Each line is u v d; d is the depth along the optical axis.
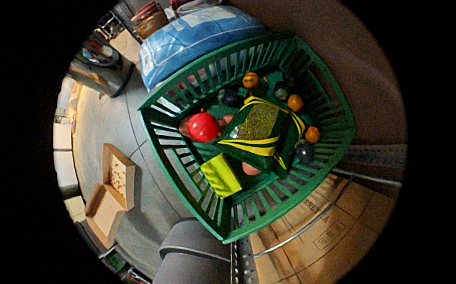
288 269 0.103
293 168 0.312
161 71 0.180
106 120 0.441
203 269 0.169
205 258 0.220
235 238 0.140
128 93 0.444
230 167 0.278
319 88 0.212
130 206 0.386
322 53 0.156
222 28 0.163
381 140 0.080
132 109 0.441
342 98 0.155
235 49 0.160
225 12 0.146
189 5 0.182
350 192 0.170
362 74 0.080
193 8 0.180
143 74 0.171
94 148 0.435
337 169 0.245
